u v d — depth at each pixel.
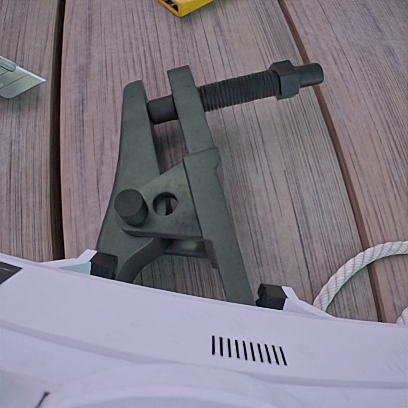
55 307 0.082
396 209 0.233
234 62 0.253
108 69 0.239
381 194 0.235
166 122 0.230
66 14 0.253
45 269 0.101
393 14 0.308
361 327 0.104
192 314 0.095
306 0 0.292
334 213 0.224
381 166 0.243
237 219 0.215
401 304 0.211
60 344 0.072
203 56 0.252
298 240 0.216
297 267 0.210
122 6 0.260
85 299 0.090
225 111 0.238
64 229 0.202
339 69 0.267
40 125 0.218
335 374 0.076
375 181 0.238
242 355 0.080
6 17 0.245
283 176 0.228
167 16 0.261
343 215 0.225
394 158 0.247
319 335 0.095
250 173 0.226
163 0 0.260
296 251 0.213
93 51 0.243
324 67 0.265
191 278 0.201
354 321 0.109
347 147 0.243
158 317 0.090
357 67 0.271
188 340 0.082
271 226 0.216
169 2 0.259
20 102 0.222
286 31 0.272
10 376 0.050
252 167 0.227
